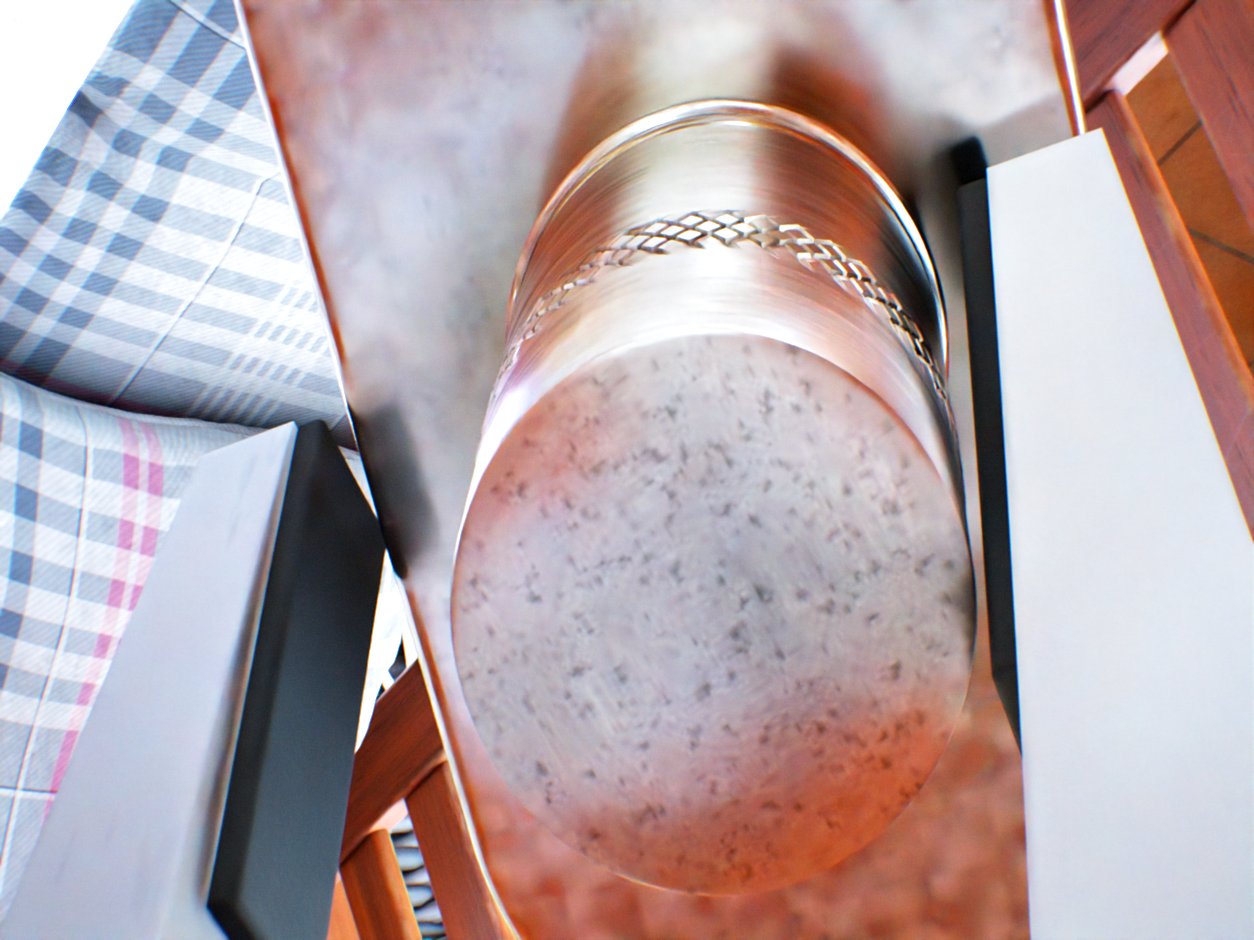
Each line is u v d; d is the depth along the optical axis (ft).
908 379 0.373
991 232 0.417
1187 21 3.047
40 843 0.412
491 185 0.449
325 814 0.433
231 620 0.434
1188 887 0.300
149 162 3.210
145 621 0.446
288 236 3.384
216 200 3.294
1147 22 3.072
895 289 0.403
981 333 0.405
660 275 0.374
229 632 0.432
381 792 4.208
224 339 3.518
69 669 3.429
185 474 3.506
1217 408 3.018
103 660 3.456
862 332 0.371
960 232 0.426
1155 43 3.088
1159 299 0.385
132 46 3.042
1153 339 0.378
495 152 0.447
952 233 0.447
